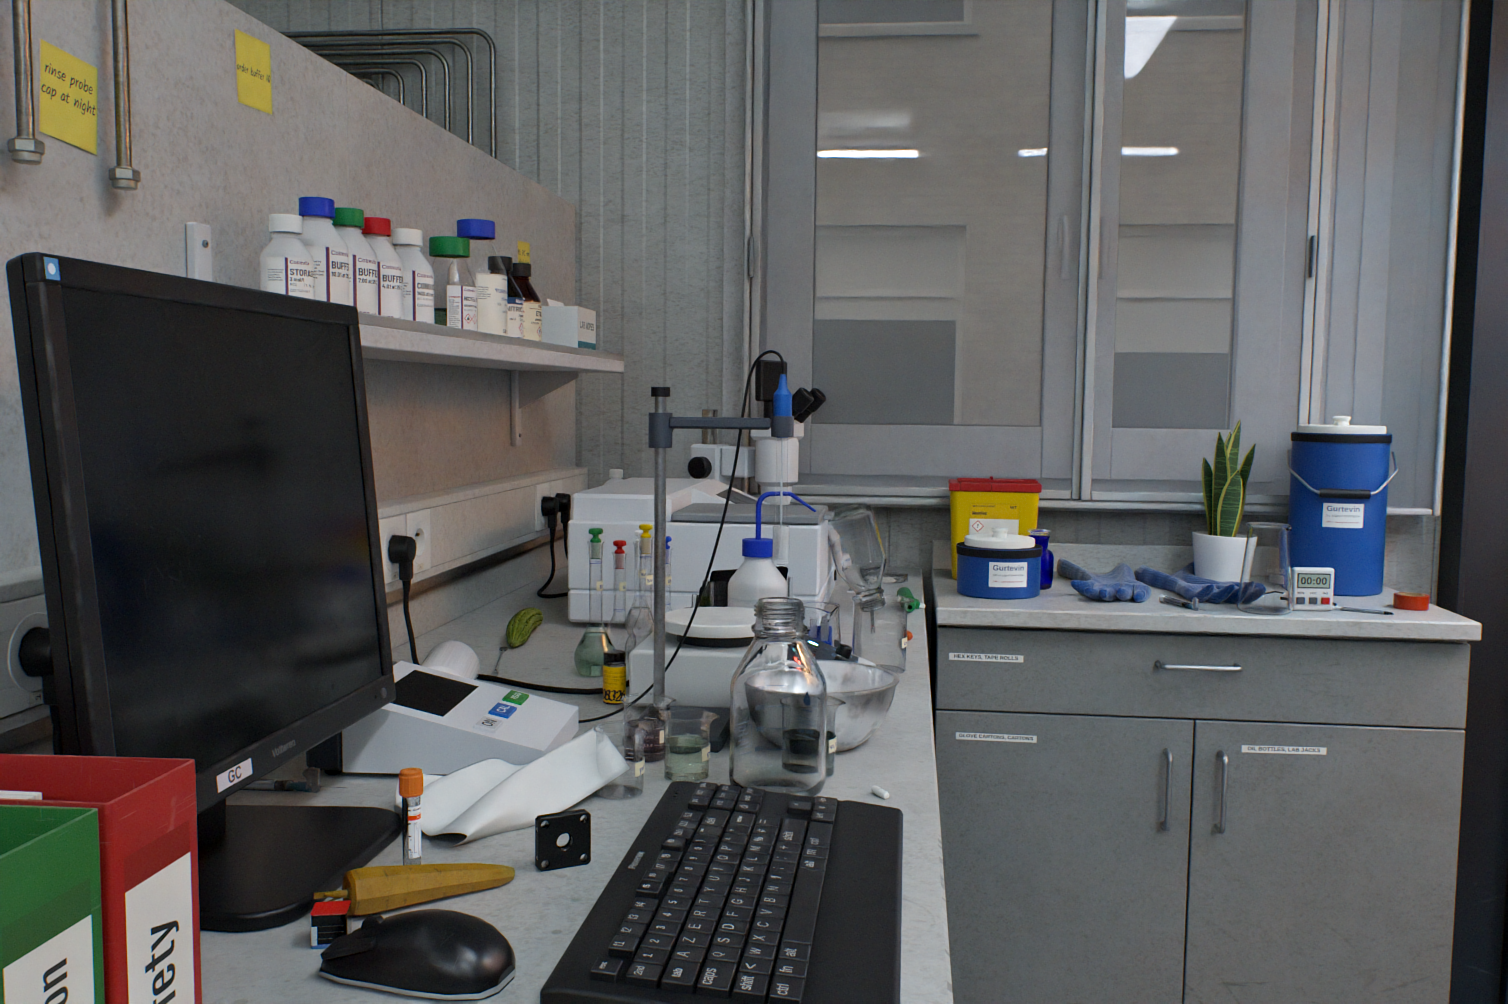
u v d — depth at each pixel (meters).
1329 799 2.198
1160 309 2.568
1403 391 2.531
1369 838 2.196
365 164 1.711
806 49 2.614
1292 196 2.523
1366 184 2.506
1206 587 2.271
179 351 0.854
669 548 1.828
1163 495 2.594
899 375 2.650
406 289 1.593
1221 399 2.570
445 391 2.024
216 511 0.886
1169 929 2.247
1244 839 2.220
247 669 0.913
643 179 2.756
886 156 2.615
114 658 0.764
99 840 0.608
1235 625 2.161
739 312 2.750
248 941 0.831
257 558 0.937
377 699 1.117
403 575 1.684
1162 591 2.435
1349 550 2.388
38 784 0.687
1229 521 2.457
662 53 2.729
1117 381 2.590
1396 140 2.493
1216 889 2.232
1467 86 2.553
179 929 0.669
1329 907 2.213
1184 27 2.518
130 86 1.196
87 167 1.136
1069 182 2.580
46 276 0.721
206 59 1.323
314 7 2.804
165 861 0.654
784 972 0.751
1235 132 2.524
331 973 0.771
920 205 2.616
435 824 1.035
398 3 2.783
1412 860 2.191
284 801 1.118
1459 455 2.553
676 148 2.743
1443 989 2.204
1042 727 2.242
